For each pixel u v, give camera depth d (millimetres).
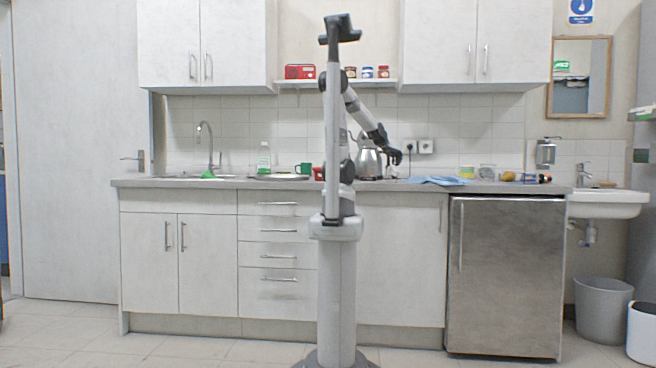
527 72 2119
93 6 2554
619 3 2351
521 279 1916
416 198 1984
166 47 2322
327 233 1566
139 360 1956
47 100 2651
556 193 1873
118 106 2571
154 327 2251
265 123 2616
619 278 2452
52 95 2643
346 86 1600
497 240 1916
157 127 2706
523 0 2098
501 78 2135
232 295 2120
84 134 2624
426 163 2523
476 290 1942
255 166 2642
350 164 1638
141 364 1919
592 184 2425
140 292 2176
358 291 2046
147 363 1928
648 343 1922
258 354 2023
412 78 2185
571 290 2487
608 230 2440
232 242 2101
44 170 2690
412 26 2167
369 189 1966
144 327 2257
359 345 2127
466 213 1923
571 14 2381
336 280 1600
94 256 2671
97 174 2627
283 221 2064
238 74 2287
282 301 2093
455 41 2148
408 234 1999
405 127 2522
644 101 2280
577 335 2265
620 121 2393
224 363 1933
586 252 2462
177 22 2305
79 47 2589
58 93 2635
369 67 2418
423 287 2009
